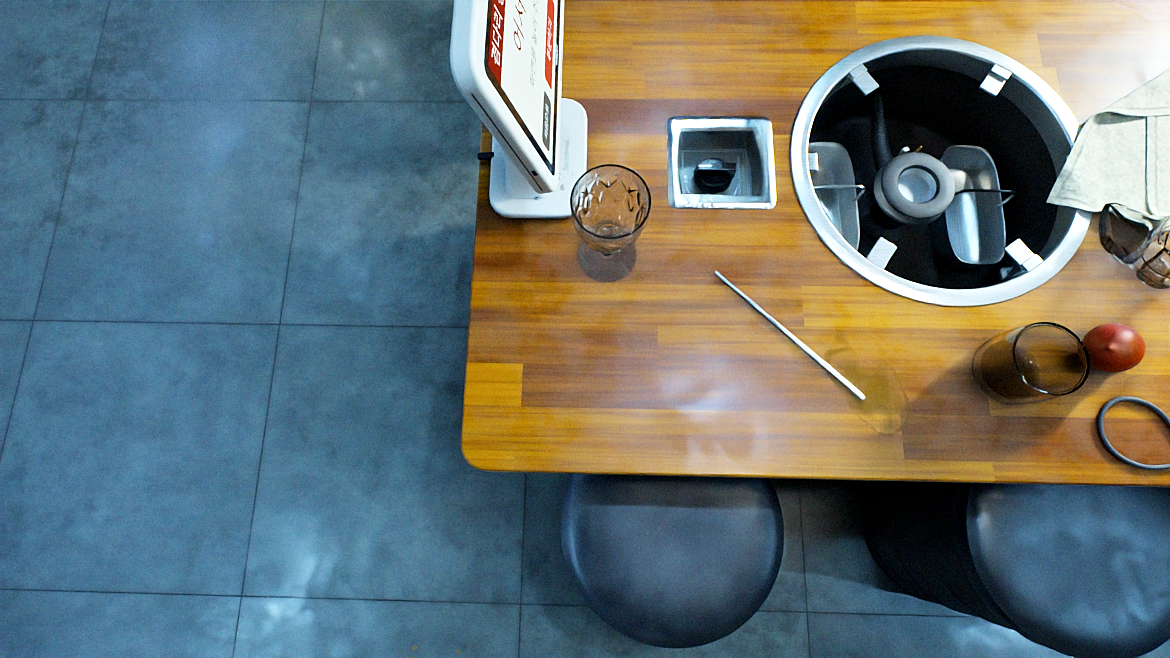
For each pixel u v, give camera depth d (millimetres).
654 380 794
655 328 810
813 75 895
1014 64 888
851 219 982
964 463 761
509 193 842
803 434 773
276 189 1665
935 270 997
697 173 886
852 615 1381
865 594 1391
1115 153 853
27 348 1574
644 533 1011
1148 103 865
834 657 1362
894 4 920
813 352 795
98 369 1557
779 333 805
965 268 990
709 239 838
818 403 782
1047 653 1354
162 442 1509
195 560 1442
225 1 1814
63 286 1612
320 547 1442
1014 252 825
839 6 922
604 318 815
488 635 1389
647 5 930
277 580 1427
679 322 812
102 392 1542
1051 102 872
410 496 1465
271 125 1712
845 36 909
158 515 1468
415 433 1500
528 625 1392
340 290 1592
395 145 1688
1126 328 733
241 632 1402
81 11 1818
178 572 1436
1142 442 762
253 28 1790
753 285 821
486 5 485
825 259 828
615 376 796
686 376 794
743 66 901
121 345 1570
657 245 838
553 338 810
